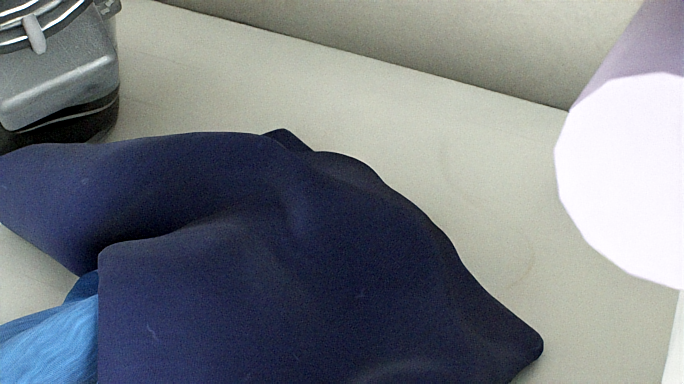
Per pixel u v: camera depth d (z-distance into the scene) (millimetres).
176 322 417
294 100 570
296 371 426
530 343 452
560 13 566
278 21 631
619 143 186
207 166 466
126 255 435
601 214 193
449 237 503
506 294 479
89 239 470
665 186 186
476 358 423
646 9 202
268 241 450
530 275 487
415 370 416
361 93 575
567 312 472
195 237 443
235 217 457
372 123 558
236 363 418
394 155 541
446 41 597
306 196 449
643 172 186
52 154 480
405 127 556
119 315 417
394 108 567
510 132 554
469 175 532
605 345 459
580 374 449
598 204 192
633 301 476
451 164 537
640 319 469
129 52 598
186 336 415
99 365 410
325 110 565
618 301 476
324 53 599
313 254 450
